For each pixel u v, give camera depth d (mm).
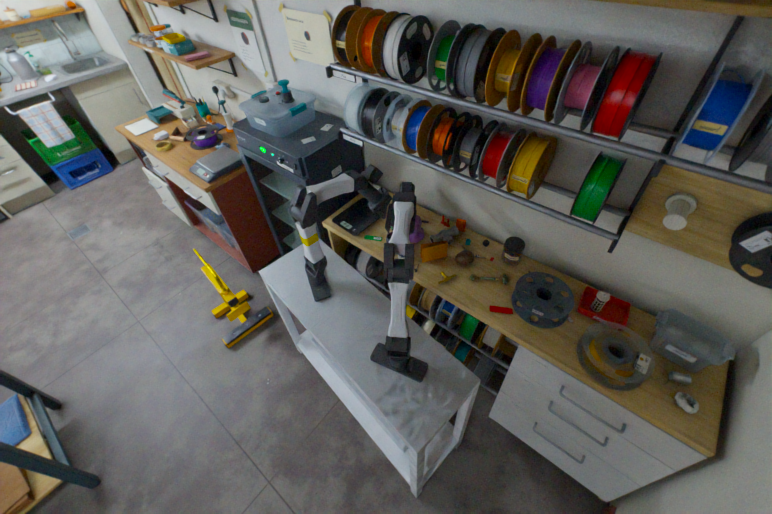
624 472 1270
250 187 2126
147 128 2411
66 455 1604
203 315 2323
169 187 2542
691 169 775
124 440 1807
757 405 933
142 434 1824
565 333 1216
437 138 1197
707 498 936
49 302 2458
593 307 1267
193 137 2174
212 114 2535
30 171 3113
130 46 3225
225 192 2007
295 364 2053
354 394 1750
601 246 1254
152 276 2583
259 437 1788
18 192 3109
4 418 1687
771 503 735
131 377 2044
